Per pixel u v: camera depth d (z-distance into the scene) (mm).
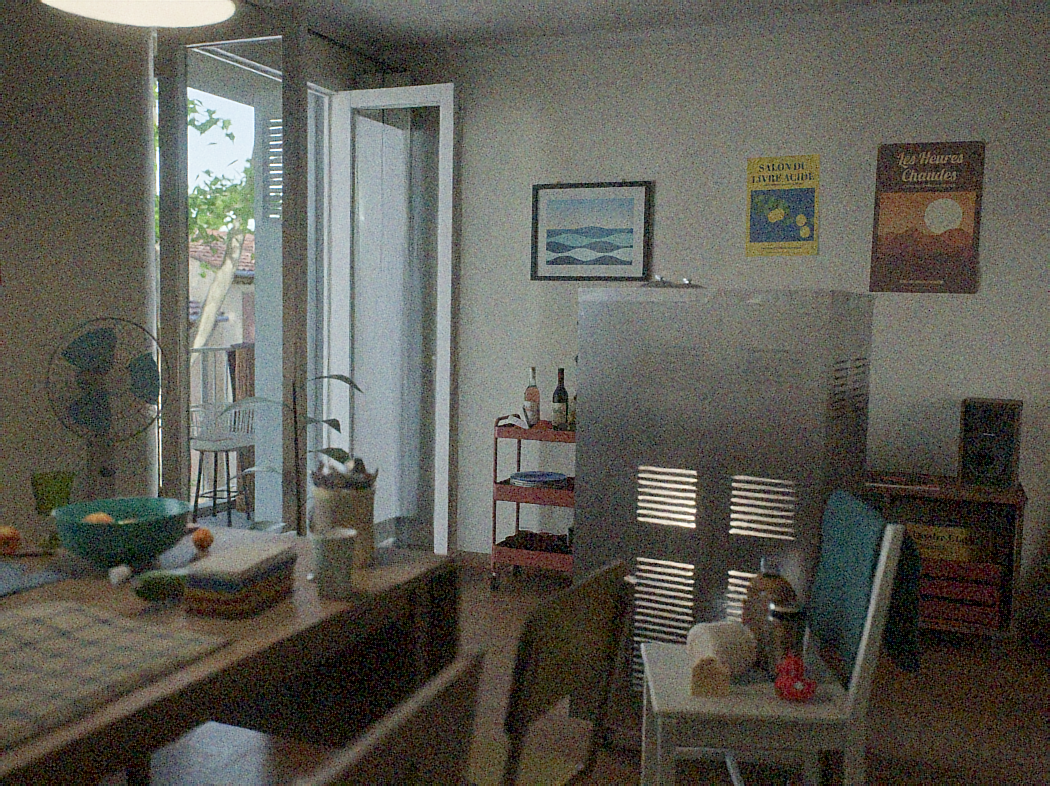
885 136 4130
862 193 4179
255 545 1800
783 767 2585
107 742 1297
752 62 4312
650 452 2712
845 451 2700
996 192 3988
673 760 2072
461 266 4905
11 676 1342
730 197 4387
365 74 4740
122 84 3484
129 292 3560
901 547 2131
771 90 4290
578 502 2828
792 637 2196
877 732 3083
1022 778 2797
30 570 1901
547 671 1512
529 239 4759
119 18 1911
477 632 3958
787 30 4246
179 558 2012
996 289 4012
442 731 1159
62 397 3314
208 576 1642
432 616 2119
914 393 4154
